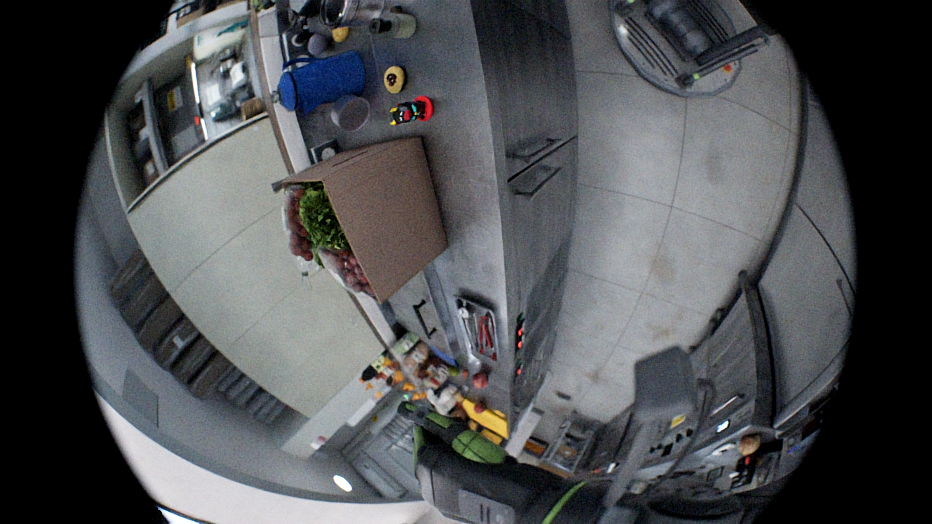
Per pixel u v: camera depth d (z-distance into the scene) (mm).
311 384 1829
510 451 2872
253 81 891
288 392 1623
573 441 2719
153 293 616
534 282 883
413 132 479
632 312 1391
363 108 488
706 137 595
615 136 902
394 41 343
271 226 1308
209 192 868
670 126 694
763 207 504
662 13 258
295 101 363
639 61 481
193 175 736
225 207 993
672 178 823
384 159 422
